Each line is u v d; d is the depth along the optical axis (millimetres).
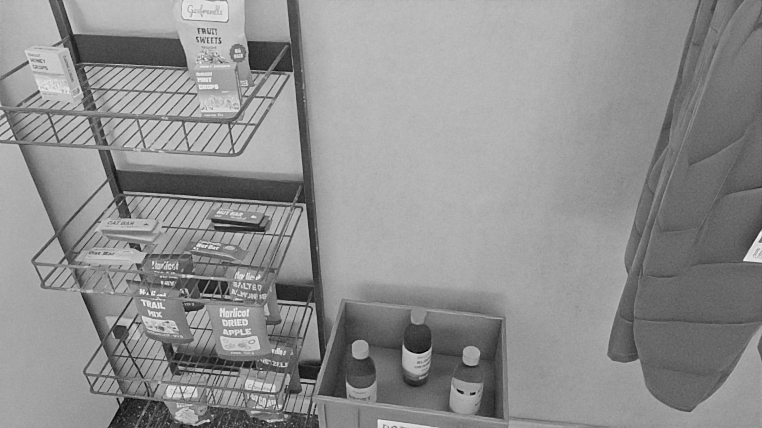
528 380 1550
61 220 1417
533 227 1257
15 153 1232
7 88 1215
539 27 1009
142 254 1090
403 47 1059
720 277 625
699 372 711
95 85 1185
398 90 1110
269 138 1208
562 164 1159
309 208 1242
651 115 1077
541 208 1226
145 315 1268
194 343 1631
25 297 1292
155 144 1252
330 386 1257
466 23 1020
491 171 1189
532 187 1199
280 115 1173
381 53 1071
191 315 1563
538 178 1185
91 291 1024
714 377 710
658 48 1005
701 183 569
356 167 1223
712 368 699
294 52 1040
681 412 1550
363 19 1038
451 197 1238
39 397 1362
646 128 1093
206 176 1240
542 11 993
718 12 662
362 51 1073
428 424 1128
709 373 707
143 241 1120
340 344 1335
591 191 1187
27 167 1271
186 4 934
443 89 1097
